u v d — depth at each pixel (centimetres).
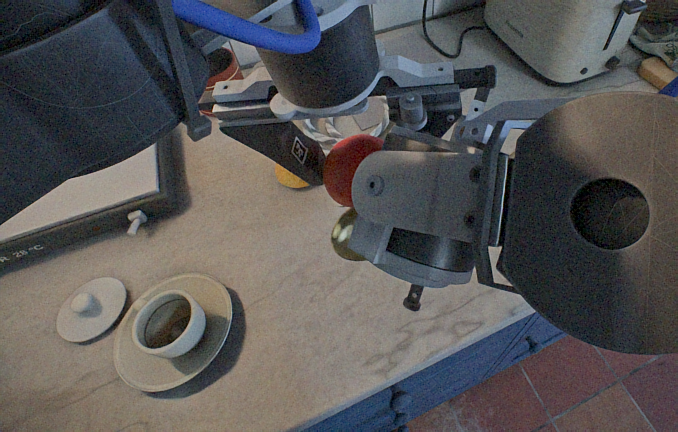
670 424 111.5
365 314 45.6
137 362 41.5
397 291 47.3
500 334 66.3
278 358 42.8
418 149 15.2
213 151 62.1
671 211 8.9
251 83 20.9
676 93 15.6
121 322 43.5
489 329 44.5
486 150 11.9
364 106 20.0
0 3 7.5
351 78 18.1
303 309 46.1
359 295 47.1
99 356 43.2
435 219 13.0
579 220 10.9
